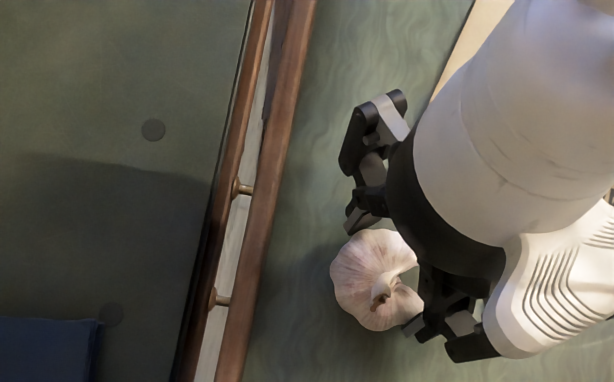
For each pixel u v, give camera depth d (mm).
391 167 460
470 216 403
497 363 593
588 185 363
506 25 346
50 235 882
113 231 883
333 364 594
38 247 881
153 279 875
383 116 503
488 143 367
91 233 882
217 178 899
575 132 333
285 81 599
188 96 904
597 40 329
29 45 913
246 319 574
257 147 1219
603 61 327
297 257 605
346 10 633
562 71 328
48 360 837
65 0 920
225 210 915
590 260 404
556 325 391
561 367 593
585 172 352
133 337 866
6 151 896
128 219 884
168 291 873
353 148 528
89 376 856
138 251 879
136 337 866
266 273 603
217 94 904
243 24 915
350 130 522
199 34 914
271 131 593
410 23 631
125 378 860
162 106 902
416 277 602
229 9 918
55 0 920
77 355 837
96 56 911
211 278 904
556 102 330
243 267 579
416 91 623
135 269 876
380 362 594
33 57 911
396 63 626
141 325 868
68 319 869
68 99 904
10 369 836
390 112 505
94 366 857
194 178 890
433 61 626
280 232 608
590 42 329
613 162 345
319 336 597
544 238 404
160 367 862
